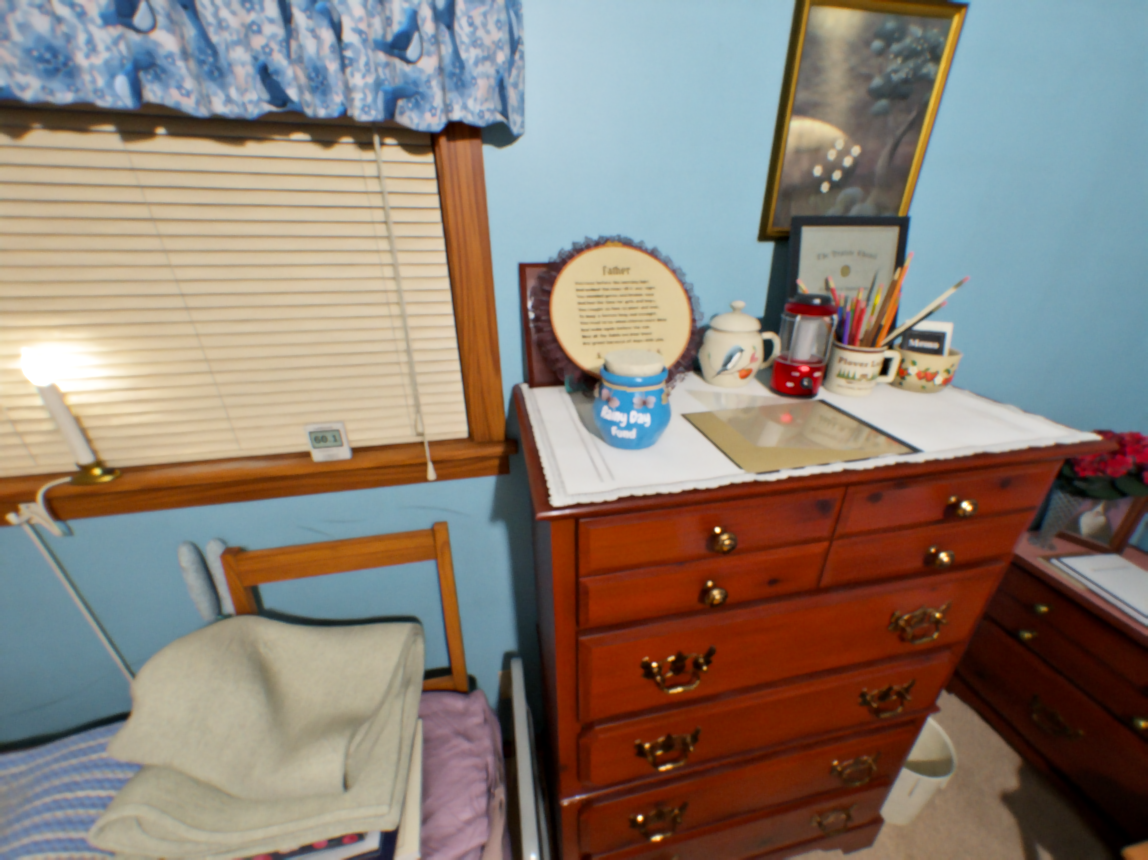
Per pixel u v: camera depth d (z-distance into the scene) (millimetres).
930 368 819
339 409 887
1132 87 938
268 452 887
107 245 708
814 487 606
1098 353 1241
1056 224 1038
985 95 880
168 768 662
